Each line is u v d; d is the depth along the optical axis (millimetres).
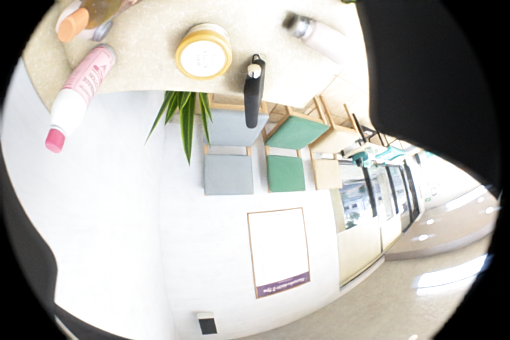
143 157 799
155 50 189
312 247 1487
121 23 115
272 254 1333
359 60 1020
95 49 118
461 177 1764
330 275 1407
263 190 1567
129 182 592
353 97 1518
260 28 186
